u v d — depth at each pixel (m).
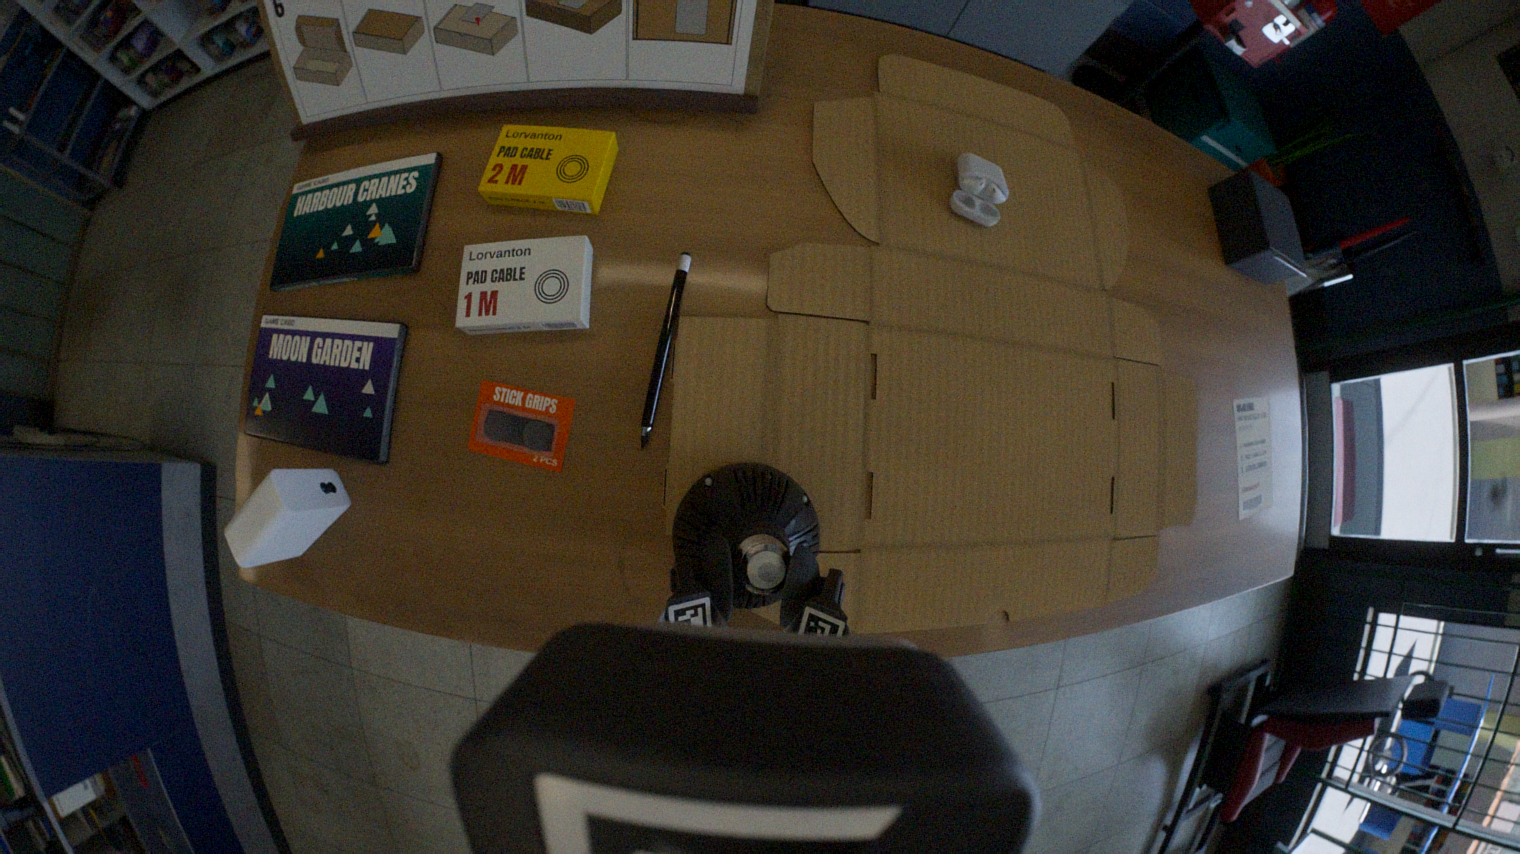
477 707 0.990
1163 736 1.258
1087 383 0.382
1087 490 0.374
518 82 0.308
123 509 0.510
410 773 0.930
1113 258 0.400
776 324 0.348
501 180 0.308
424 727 0.957
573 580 0.316
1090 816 1.193
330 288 0.303
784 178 0.362
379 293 0.310
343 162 0.310
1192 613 1.306
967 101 0.392
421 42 0.258
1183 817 1.177
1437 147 0.532
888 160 0.373
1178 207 0.432
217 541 0.882
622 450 0.329
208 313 0.926
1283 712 0.927
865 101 0.376
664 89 0.329
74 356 0.717
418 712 0.960
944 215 0.375
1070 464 0.373
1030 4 1.037
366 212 0.302
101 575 0.398
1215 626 1.324
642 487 0.329
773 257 0.351
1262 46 0.746
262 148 0.985
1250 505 0.415
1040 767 1.179
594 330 0.333
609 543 0.322
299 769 0.849
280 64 0.224
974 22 1.167
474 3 0.244
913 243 0.368
